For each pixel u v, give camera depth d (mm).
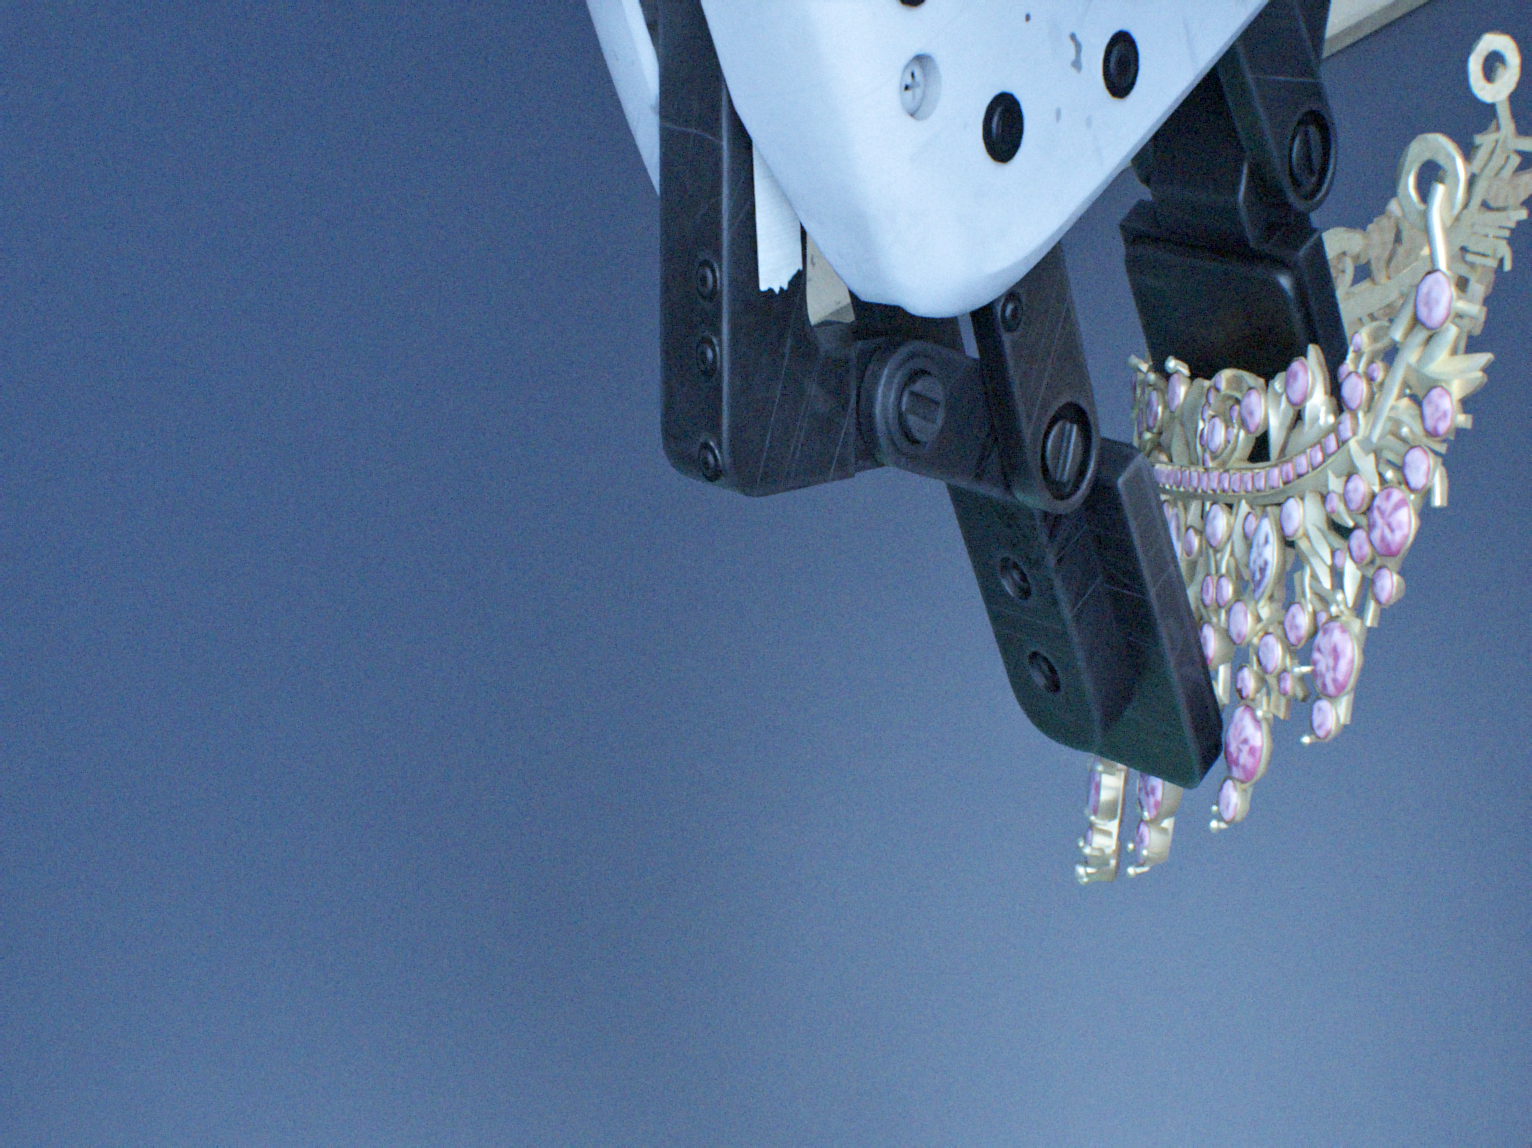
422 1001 648
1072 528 315
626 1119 644
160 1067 638
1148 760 333
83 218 705
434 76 726
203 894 652
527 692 675
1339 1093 661
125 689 666
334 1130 637
